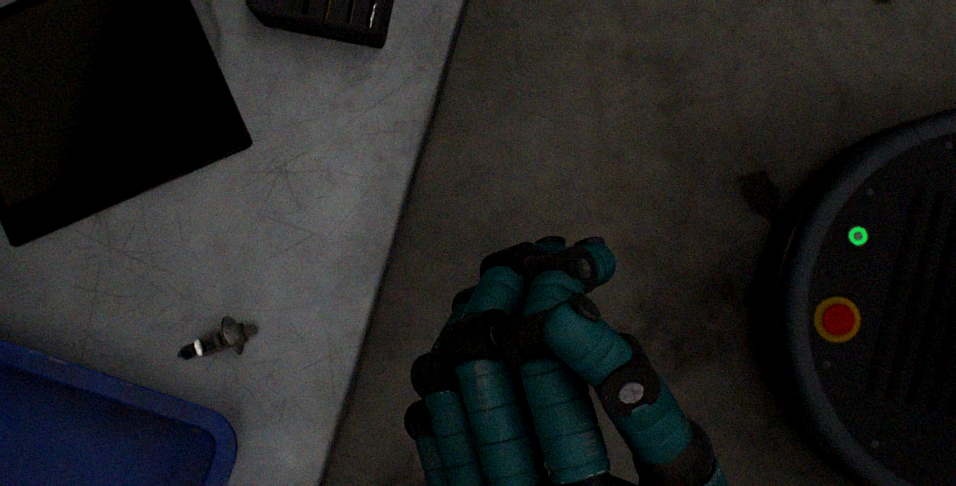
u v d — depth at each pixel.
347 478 1.821
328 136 0.931
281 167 0.931
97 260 0.931
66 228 0.931
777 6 1.834
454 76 1.835
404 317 1.827
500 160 1.832
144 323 0.929
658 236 1.826
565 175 1.830
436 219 1.830
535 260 0.451
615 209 1.828
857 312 1.600
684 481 0.431
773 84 1.831
